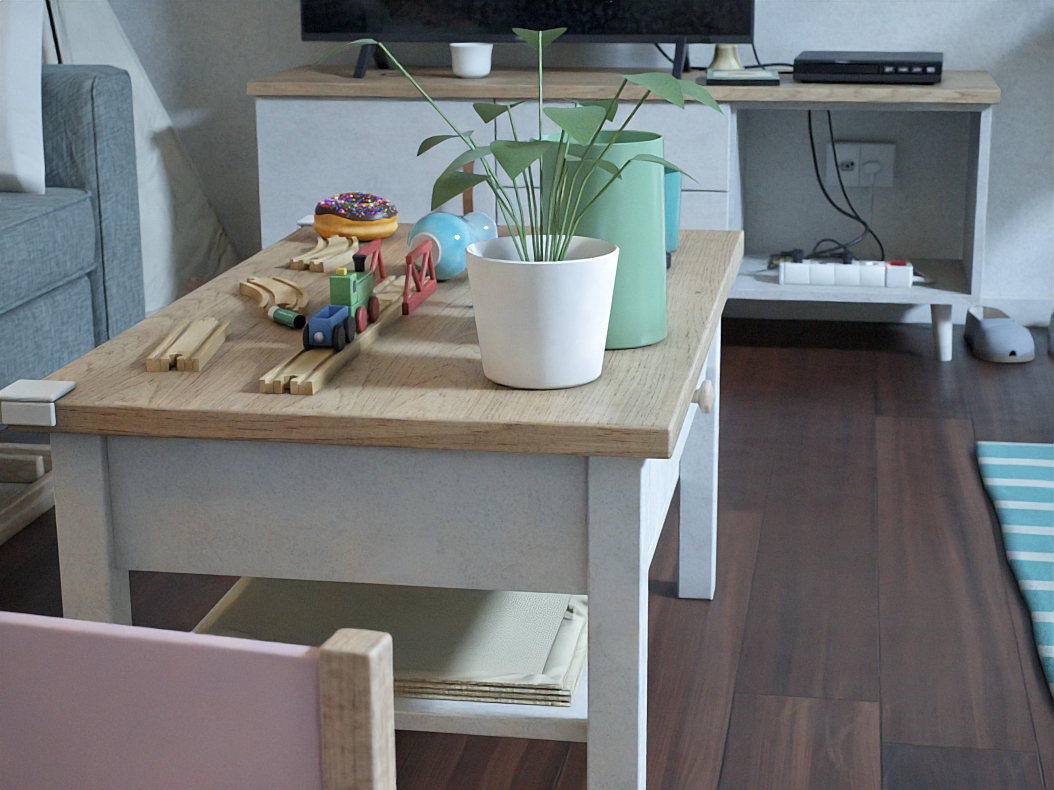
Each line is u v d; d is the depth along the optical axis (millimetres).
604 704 1549
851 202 3866
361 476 1549
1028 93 3751
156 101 3820
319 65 3942
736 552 2539
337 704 875
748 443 3046
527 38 1676
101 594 1603
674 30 3623
